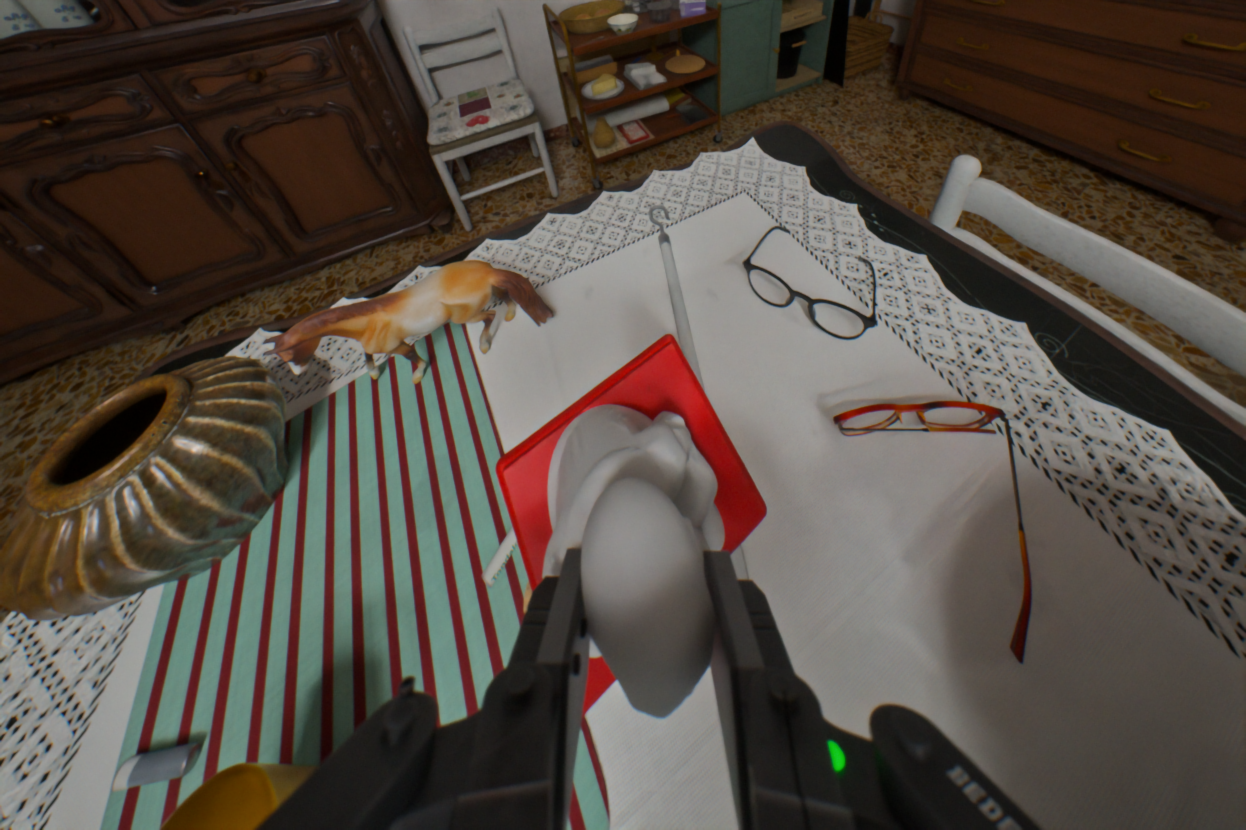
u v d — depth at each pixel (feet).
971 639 0.823
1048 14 4.889
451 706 0.819
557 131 7.193
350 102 4.286
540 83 6.705
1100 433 1.074
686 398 0.603
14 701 0.892
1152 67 4.232
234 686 0.872
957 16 5.847
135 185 3.853
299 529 1.085
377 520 1.083
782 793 0.178
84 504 0.839
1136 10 4.223
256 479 1.033
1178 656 0.780
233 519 1.013
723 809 0.703
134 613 0.991
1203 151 4.074
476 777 0.184
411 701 0.212
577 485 0.396
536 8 6.148
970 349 1.285
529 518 0.511
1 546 0.860
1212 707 0.733
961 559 0.916
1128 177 4.619
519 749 0.195
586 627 0.283
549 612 0.294
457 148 4.937
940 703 0.766
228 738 0.817
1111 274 1.606
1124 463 1.019
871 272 1.466
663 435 0.428
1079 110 4.875
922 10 6.273
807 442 1.130
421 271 1.806
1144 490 0.975
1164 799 0.669
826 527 0.983
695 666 0.264
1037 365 1.226
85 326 4.160
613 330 1.475
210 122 3.858
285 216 4.500
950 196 1.999
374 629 0.919
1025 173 5.263
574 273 1.712
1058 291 1.782
